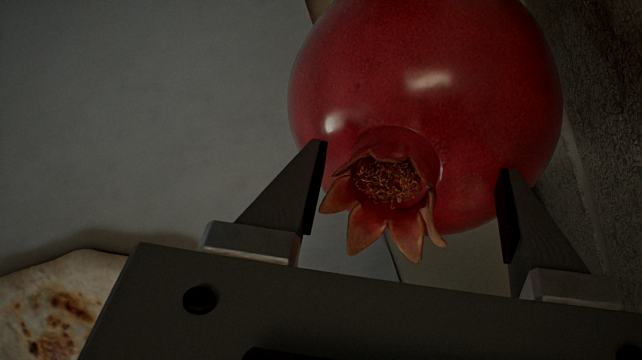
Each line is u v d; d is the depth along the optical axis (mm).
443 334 120
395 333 119
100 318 114
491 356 116
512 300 129
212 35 298
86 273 311
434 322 122
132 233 325
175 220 325
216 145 319
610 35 197
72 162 314
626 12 181
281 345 114
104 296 314
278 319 119
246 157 321
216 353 111
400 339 118
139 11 282
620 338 122
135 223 324
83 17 278
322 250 328
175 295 121
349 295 126
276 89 313
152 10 284
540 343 120
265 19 298
